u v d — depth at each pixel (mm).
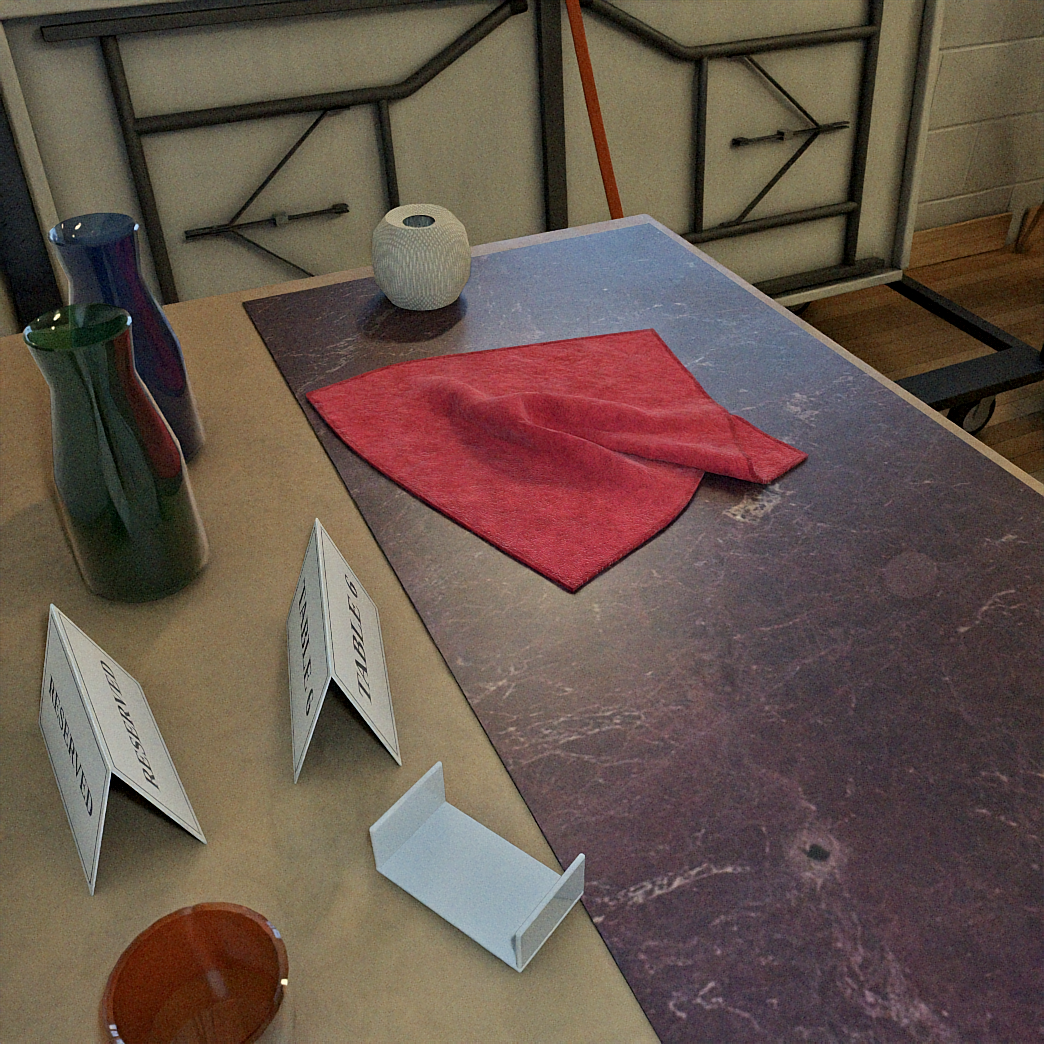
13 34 1509
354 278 813
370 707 428
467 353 710
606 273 816
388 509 575
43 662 485
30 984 362
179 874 397
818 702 463
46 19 1518
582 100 1934
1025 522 566
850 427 641
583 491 584
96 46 1561
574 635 497
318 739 449
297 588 490
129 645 494
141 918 382
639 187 2071
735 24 1996
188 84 1639
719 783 428
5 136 1785
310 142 1760
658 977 363
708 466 594
